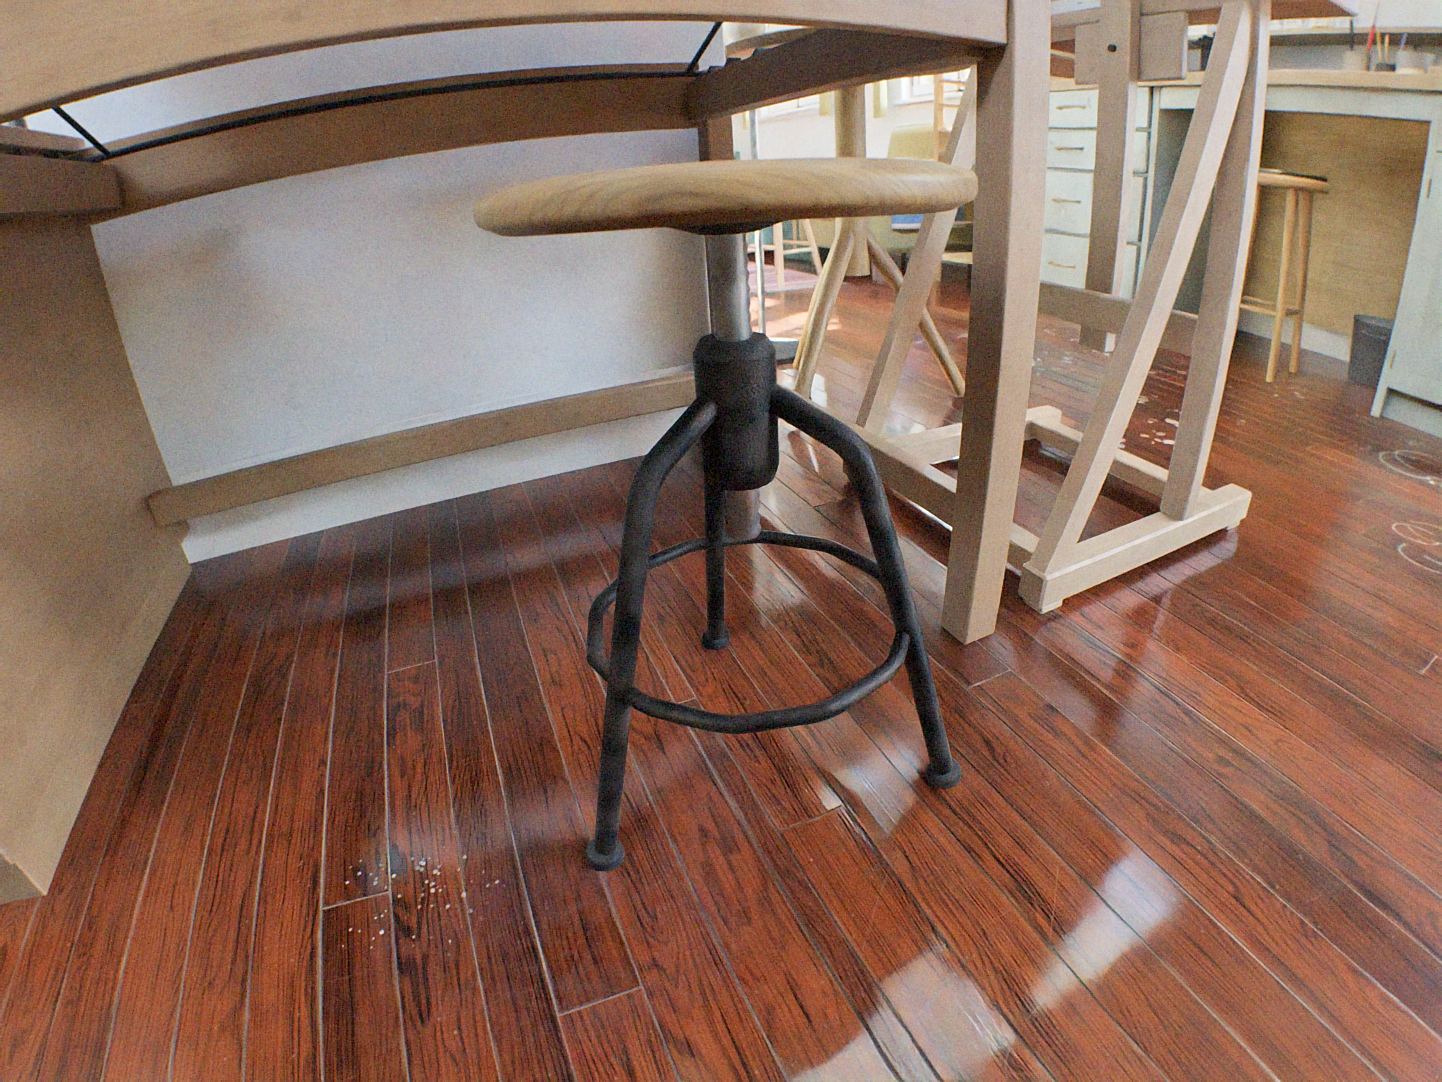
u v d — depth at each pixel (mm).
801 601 905
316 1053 392
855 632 839
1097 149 886
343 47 875
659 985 459
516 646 846
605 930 502
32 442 615
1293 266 2049
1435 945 374
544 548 1067
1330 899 439
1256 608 807
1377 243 1734
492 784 644
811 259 3839
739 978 462
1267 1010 374
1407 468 1173
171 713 727
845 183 296
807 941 487
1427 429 1356
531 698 758
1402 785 519
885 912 504
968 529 743
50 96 264
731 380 469
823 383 1762
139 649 812
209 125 793
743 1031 424
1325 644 725
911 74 626
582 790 637
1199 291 2227
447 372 1180
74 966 416
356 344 1091
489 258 1126
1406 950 379
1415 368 1315
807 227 3250
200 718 721
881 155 4203
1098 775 604
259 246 953
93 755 633
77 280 749
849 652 806
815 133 4820
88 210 685
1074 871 516
